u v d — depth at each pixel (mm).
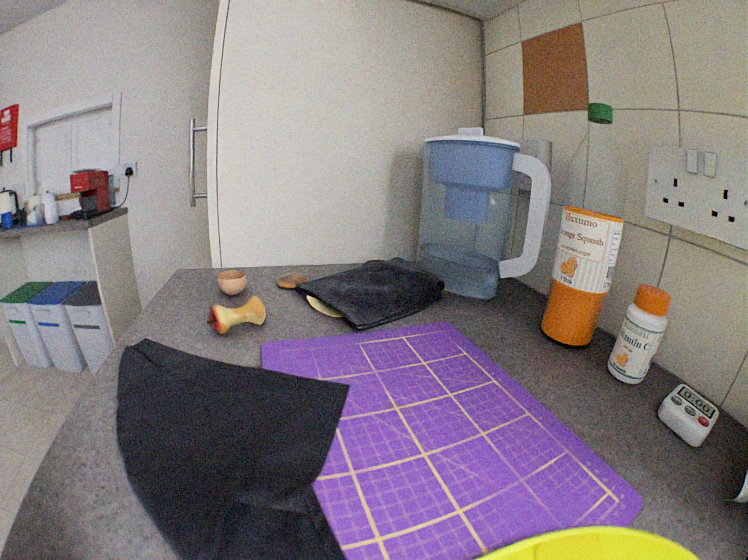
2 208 974
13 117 974
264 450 172
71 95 1135
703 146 154
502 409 211
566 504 114
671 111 186
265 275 501
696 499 63
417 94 534
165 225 1546
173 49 1250
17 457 579
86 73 1124
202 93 1382
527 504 123
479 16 471
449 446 180
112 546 78
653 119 215
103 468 126
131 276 1507
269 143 506
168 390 215
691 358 179
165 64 1268
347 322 362
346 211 574
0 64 801
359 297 402
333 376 258
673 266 216
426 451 177
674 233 213
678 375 193
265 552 103
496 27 464
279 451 173
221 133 480
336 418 207
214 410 204
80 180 1034
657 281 240
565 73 339
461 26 502
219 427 188
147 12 1114
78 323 1188
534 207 349
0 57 777
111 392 197
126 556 76
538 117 422
